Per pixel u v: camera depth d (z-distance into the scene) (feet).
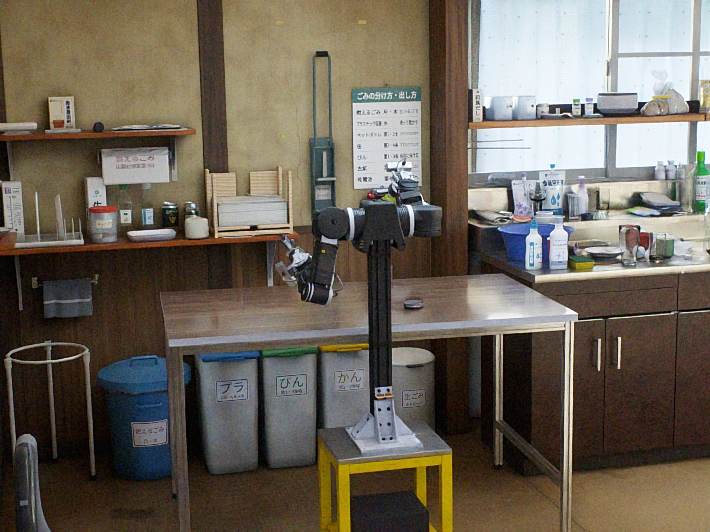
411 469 15.663
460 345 16.876
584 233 16.740
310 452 15.866
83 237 15.789
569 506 13.159
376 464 11.600
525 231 16.298
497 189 17.285
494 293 13.954
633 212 17.242
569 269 14.917
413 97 16.805
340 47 16.449
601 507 14.205
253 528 13.760
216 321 12.700
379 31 16.552
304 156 16.576
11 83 15.416
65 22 15.462
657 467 15.563
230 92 16.163
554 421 15.039
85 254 16.026
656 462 15.757
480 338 17.728
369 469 11.591
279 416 15.653
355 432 12.168
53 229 15.863
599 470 15.490
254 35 16.117
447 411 16.998
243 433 15.570
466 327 12.517
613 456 15.599
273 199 15.756
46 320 16.040
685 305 15.245
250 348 12.115
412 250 17.219
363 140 16.722
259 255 16.647
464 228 16.595
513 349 15.397
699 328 15.355
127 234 15.462
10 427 15.101
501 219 16.619
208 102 16.092
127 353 16.399
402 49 16.680
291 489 15.005
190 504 14.554
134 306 16.315
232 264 16.569
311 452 15.872
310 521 13.939
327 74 16.465
